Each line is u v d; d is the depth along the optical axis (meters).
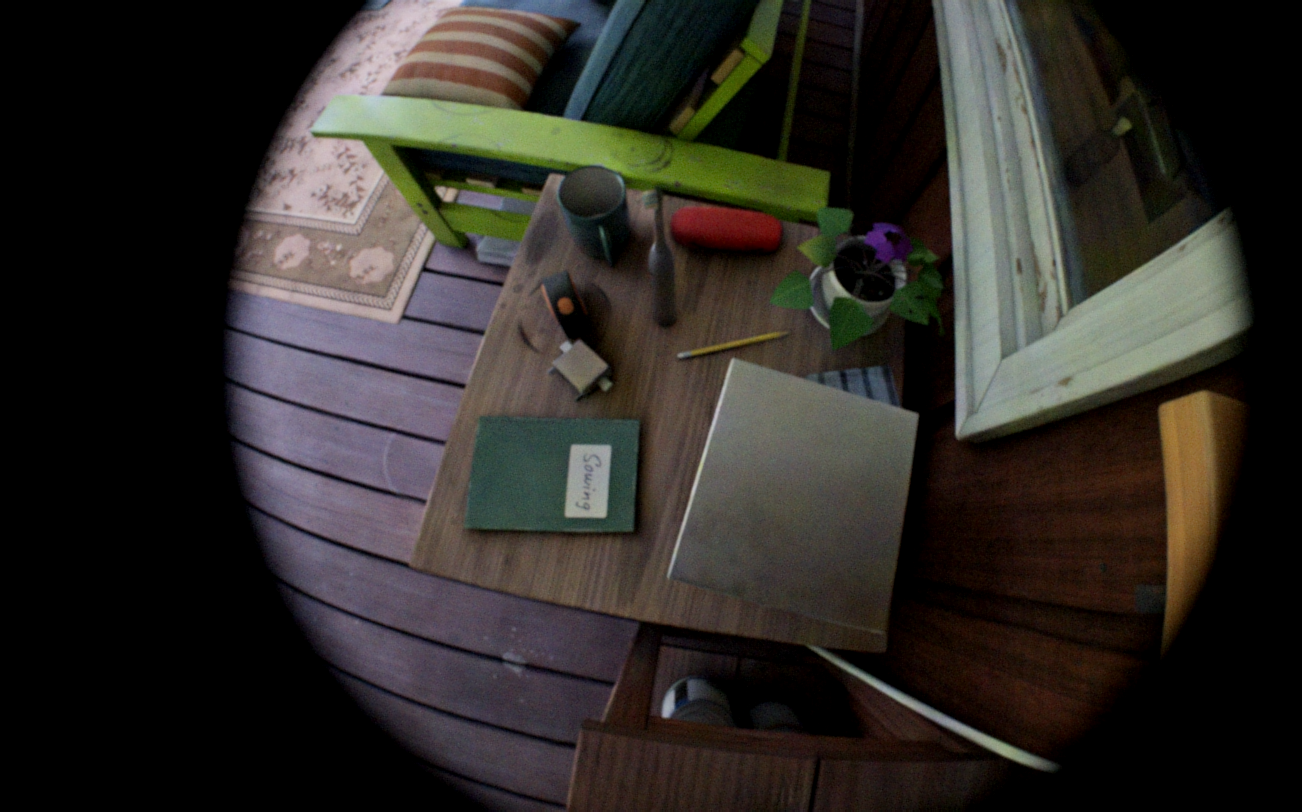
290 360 1.034
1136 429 0.300
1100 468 0.326
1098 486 0.325
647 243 0.633
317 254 1.132
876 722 0.565
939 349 0.634
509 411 0.533
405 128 0.724
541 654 0.909
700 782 0.287
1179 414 0.122
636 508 0.515
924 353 0.678
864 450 0.392
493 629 0.912
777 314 0.621
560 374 0.556
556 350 0.565
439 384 1.071
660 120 0.787
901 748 0.356
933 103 0.806
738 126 1.420
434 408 1.051
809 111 1.533
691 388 0.570
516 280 0.590
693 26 0.587
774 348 0.603
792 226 0.673
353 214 1.186
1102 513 0.315
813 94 1.567
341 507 0.944
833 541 0.363
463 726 0.833
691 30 0.594
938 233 0.703
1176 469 0.120
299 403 1.006
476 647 0.894
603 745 0.289
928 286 0.561
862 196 1.206
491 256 1.167
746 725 0.623
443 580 0.929
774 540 0.358
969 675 0.416
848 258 0.545
